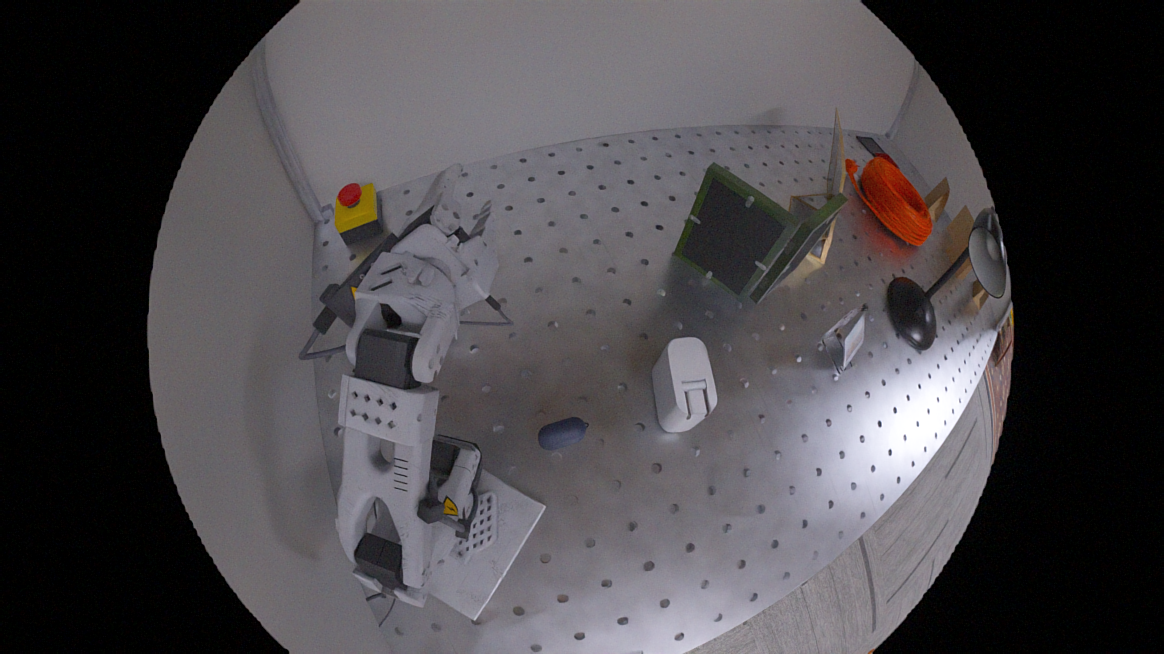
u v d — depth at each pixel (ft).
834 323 1.819
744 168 2.283
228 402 0.789
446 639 1.102
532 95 1.857
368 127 1.614
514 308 1.729
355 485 0.640
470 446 1.098
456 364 1.600
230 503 0.614
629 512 1.391
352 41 1.139
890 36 1.477
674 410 1.345
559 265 1.840
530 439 1.491
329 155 1.631
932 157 2.498
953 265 1.515
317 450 1.316
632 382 1.618
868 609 2.852
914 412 1.617
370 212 1.721
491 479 1.374
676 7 1.528
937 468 3.707
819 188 2.303
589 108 2.061
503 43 1.509
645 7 1.504
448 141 1.923
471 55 1.508
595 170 2.143
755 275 1.634
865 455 1.511
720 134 2.442
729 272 1.738
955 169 2.170
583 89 1.924
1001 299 1.880
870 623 2.709
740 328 1.762
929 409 1.629
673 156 2.259
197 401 0.613
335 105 1.400
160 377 0.414
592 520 1.371
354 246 1.831
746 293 1.751
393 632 1.079
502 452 1.461
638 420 1.551
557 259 1.854
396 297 0.693
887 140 2.981
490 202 1.015
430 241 0.754
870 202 2.341
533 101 1.895
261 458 0.885
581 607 1.216
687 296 1.815
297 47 0.965
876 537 3.345
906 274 2.060
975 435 3.910
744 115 2.439
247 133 0.999
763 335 1.755
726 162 2.288
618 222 1.979
